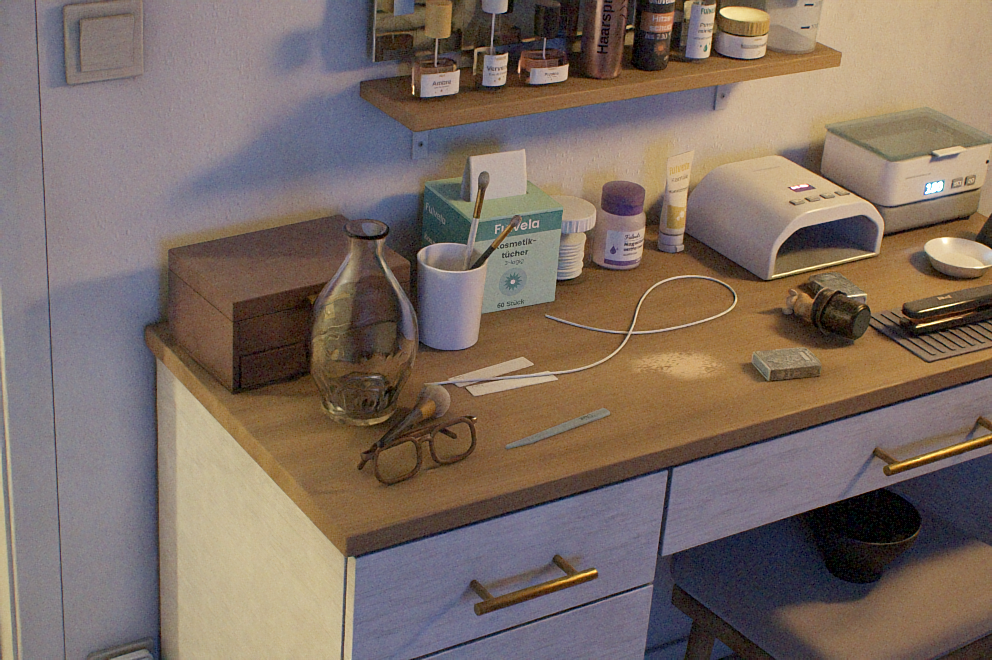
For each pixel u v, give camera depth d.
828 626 2.080
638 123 2.243
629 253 2.167
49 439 1.977
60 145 1.838
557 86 2.027
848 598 2.133
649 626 2.664
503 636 1.800
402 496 1.695
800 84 2.366
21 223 1.851
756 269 2.186
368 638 1.700
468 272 1.920
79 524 2.045
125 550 2.095
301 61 1.949
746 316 2.089
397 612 1.707
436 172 2.108
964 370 2.022
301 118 1.979
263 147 1.968
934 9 2.442
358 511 1.667
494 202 2.034
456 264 1.990
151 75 1.860
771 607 2.109
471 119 1.951
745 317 2.087
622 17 2.032
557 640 1.846
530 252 2.043
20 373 1.925
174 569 2.066
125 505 2.068
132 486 2.062
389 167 2.069
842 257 2.241
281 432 1.784
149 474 2.068
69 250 1.894
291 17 1.920
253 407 1.824
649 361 1.973
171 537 2.054
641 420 1.855
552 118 2.167
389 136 2.051
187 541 2.012
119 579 2.107
